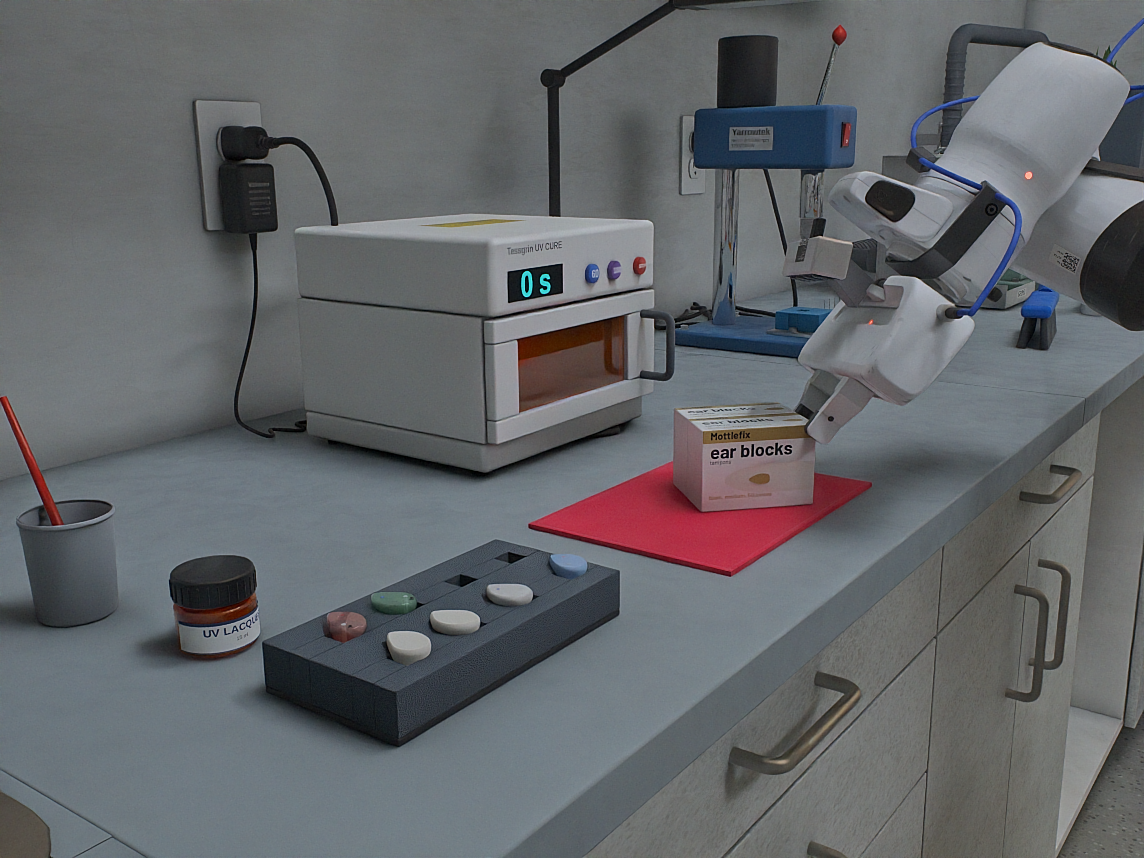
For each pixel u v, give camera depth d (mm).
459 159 1282
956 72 2336
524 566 625
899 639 891
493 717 515
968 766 1122
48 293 912
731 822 676
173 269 1001
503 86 1326
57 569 606
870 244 2074
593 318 945
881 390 710
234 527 777
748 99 1392
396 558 715
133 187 960
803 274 778
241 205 1007
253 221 1018
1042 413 1080
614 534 745
